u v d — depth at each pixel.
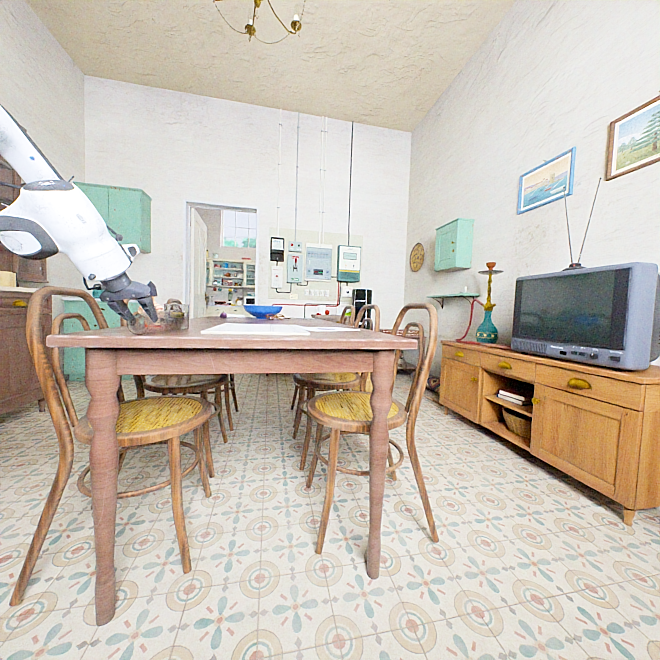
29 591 0.798
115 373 0.697
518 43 2.226
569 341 1.337
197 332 0.793
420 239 3.632
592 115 1.694
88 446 1.615
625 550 1.011
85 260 0.543
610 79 1.607
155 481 1.315
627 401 1.112
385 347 0.772
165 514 1.110
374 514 0.858
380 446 0.836
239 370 0.759
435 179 3.326
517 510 1.201
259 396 2.639
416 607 0.790
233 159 3.493
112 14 2.469
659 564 0.957
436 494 1.290
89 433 0.797
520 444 1.601
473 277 2.662
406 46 2.673
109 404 0.694
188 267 3.577
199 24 2.530
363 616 0.762
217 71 3.029
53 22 2.557
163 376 1.477
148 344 0.653
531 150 2.091
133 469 1.405
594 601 0.824
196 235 3.836
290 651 0.680
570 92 1.824
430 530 1.004
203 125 3.404
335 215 3.789
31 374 1.942
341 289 3.846
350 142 3.774
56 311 2.810
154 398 1.122
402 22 2.453
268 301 3.676
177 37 2.660
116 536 0.997
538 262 2.015
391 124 3.785
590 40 1.714
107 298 0.631
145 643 0.685
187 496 1.219
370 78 3.052
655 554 0.998
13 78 2.292
